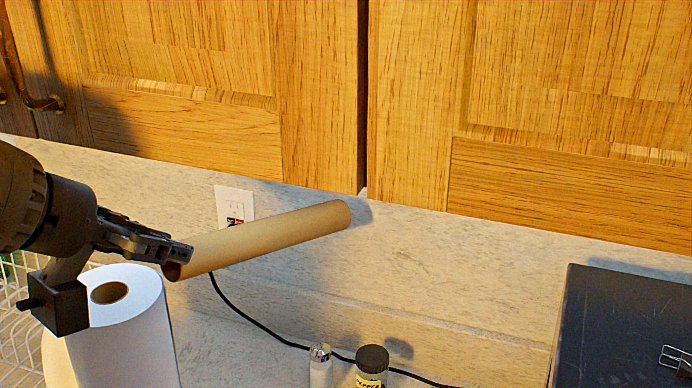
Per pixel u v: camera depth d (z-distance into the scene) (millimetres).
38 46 609
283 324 1118
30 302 623
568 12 431
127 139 624
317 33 501
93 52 599
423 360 1041
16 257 1305
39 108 608
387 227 971
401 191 540
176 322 1161
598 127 465
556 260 895
